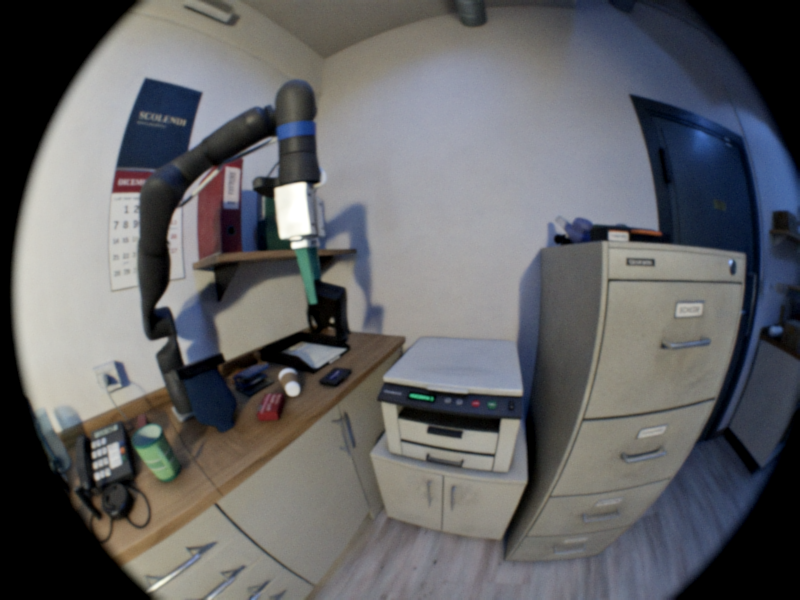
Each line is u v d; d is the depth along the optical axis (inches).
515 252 36.82
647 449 11.59
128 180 12.03
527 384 39.54
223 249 20.88
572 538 15.33
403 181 41.55
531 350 38.39
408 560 23.02
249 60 23.15
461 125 35.60
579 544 14.95
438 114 36.53
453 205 39.16
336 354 37.20
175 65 10.59
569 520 15.34
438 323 44.00
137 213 14.63
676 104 15.91
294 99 10.17
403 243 43.76
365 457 31.97
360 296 49.32
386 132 40.80
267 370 31.14
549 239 34.31
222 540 7.56
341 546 21.50
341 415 27.51
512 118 32.08
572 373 17.55
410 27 32.86
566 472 15.08
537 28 23.64
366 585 17.18
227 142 10.13
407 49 34.84
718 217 17.65
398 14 29.10
